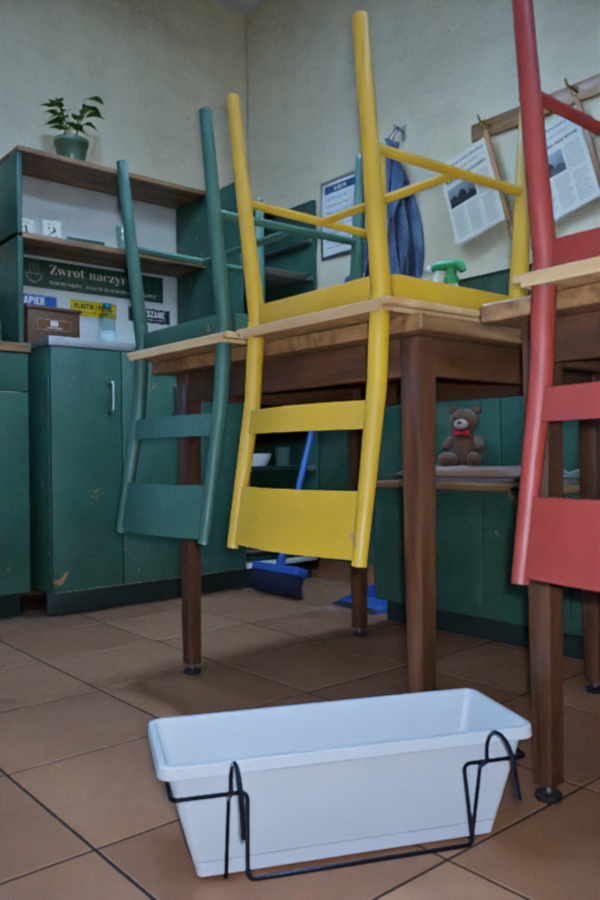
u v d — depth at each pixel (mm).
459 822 1051
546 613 1162
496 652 2049
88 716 1585
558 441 1172
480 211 2613
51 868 1001
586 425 1692
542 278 1045
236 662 1982
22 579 2549
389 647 2115
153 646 2159
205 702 1665
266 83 3581
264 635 2275
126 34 3286
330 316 1310
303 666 1937
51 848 1052
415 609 1323
